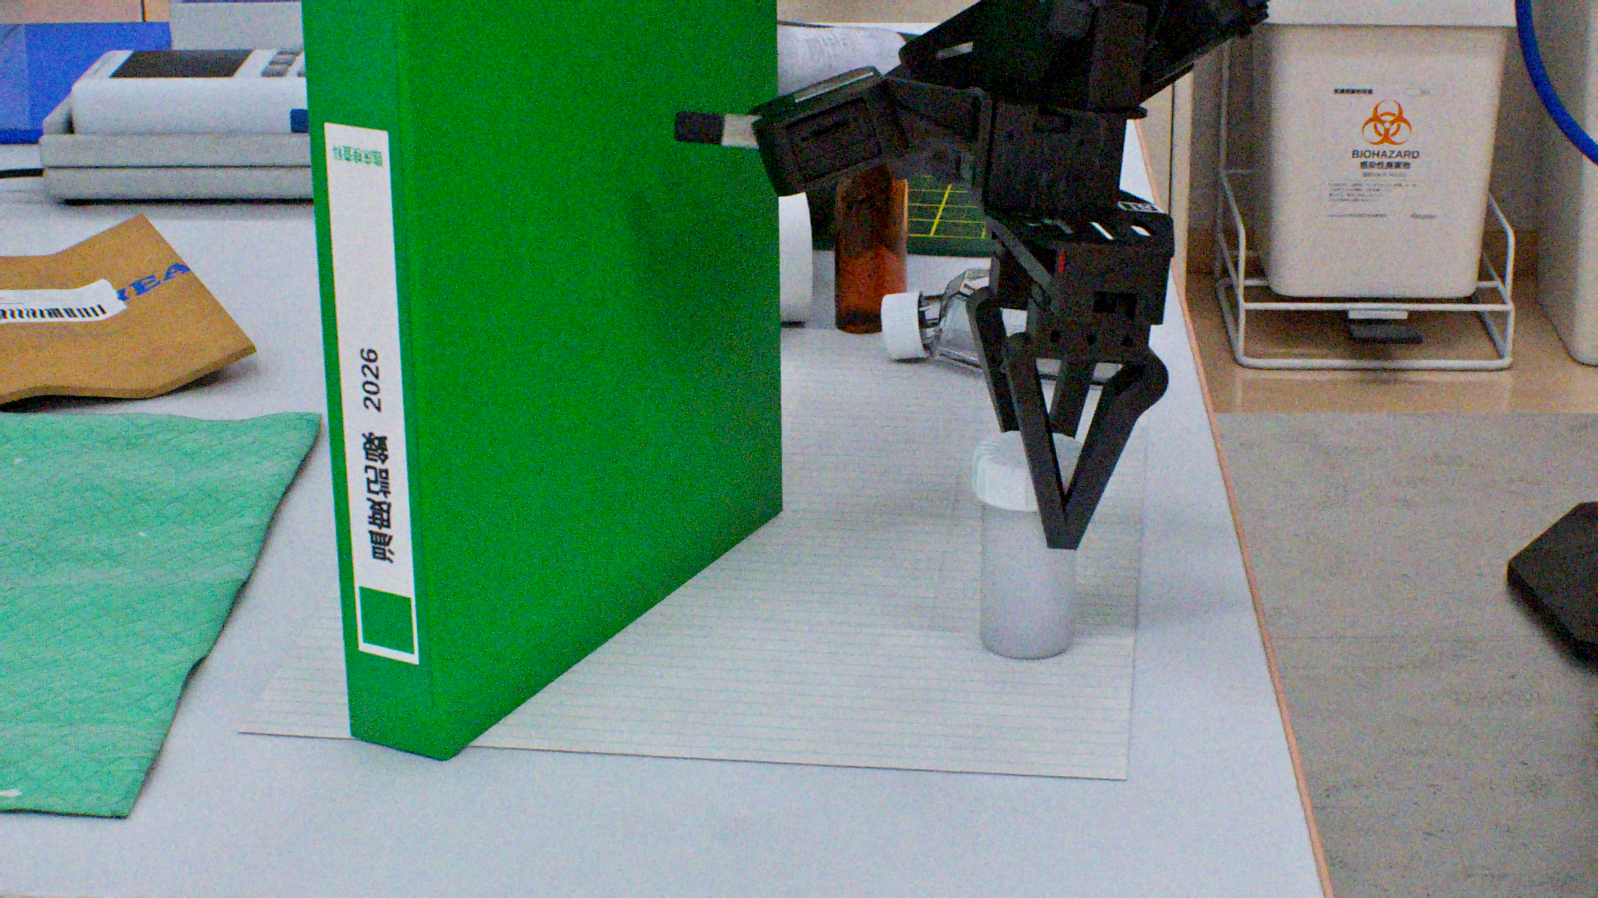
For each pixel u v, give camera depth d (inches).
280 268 58.08
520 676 40.43
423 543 38.06
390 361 37.33
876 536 45.78
